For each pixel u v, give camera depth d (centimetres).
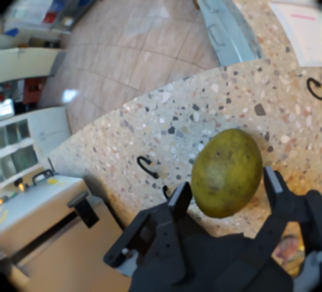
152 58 99.5
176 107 14.9
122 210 28.5
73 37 133.8
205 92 12.9
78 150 29.1
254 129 11.8
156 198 21.3
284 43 6.6
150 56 99.5
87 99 153.2
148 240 8.6
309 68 5.9
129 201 25.4
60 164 42.9
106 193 29.1
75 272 12.8
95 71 132.2
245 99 11.3
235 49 23.8
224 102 12.4
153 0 73.6
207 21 39.5
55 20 81.2
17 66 80.8
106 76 127.1
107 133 21.5
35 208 12.8
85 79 144.5
